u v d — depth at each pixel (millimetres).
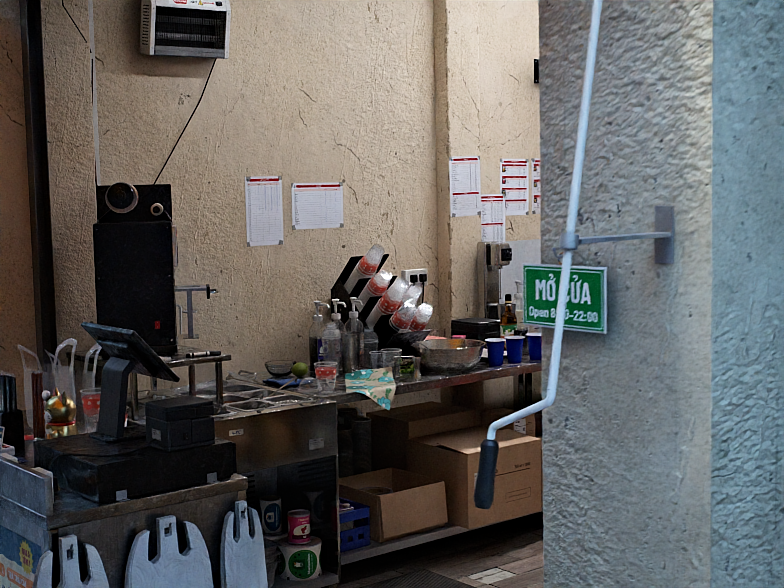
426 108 6152
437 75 6151
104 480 3211
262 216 5574
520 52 6541
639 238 2073
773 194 2166
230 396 4840
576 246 1976
